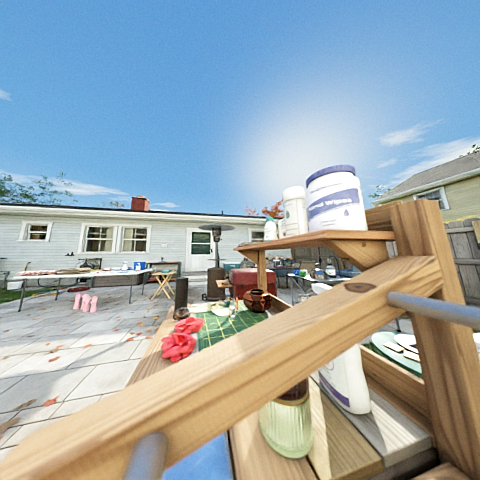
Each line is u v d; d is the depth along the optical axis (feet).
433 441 0.709
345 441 0.696
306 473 0.596
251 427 0.756
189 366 0.487
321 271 5.206
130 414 0.382
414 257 0.767
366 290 0.606
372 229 1.069
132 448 0.349
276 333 0.516
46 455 0.344
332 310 0.546
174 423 0.375
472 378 0.638
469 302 6.928
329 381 0.923
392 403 0.871
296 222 1.355
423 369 0.747
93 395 2.986
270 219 2.148
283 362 0.462
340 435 0.719
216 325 1.836
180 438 0.372
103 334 5.287
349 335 0.531
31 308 7.986
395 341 2.702
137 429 0.357
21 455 0.363
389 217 0.973
